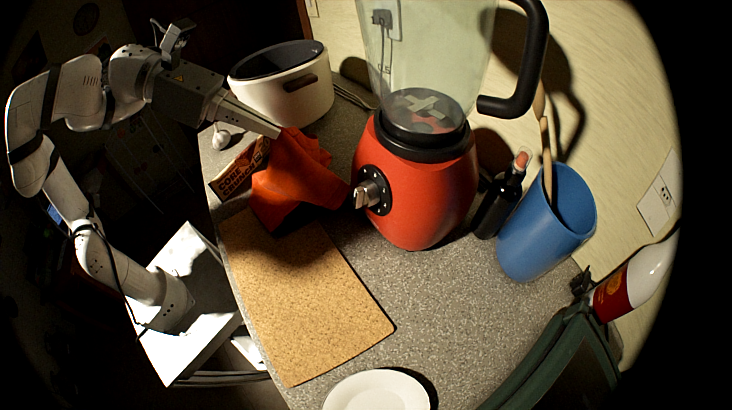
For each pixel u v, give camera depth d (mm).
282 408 720
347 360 245
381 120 300
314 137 462
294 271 339
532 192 207
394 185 271
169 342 346
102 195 1409
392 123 246
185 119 278
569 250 155
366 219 383
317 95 493
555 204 236
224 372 497
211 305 408
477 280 278
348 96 635
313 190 368
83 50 696
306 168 359
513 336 203
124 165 1446
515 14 188
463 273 291
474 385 177
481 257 298
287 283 328
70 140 956
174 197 1772
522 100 128
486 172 397
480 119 370
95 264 215
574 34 117
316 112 519
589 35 93
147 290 325
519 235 228
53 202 190
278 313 298
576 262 231
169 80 235
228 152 567
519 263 232
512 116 146
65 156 967
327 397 204
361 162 318
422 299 282
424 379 206
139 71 218
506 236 264
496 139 355
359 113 576
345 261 338
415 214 265
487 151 390
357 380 216
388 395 199
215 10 1071
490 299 253
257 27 1297
